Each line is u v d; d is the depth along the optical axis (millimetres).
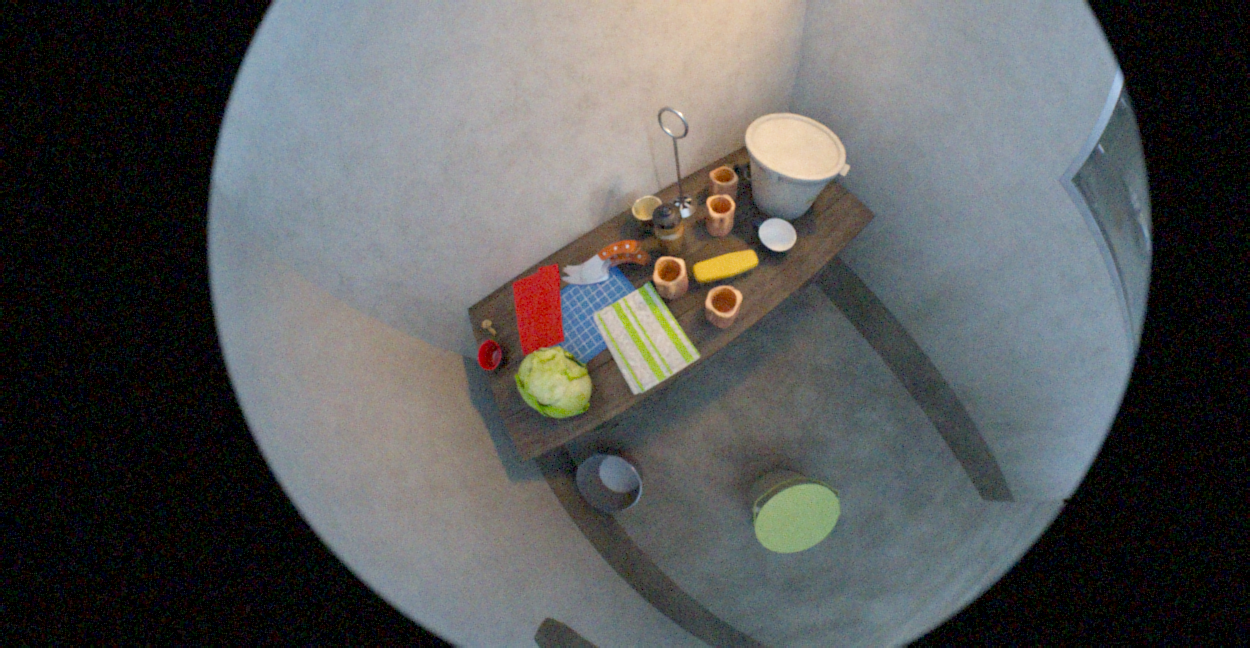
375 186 364
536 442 557
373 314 510
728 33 633
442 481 389
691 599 604
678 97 717
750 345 1412
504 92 449
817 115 936
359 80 221
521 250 771
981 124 417
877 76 634
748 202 901
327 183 263
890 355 1188
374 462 230
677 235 698
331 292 364
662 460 1126
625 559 687
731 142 992
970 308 657
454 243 599
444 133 419
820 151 697
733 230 850
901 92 596
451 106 394
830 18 632
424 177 443
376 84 254
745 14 606
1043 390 309
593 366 668
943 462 821
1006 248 468
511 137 528
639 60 573
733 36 648
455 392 725
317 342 253
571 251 855
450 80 359
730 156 1017
